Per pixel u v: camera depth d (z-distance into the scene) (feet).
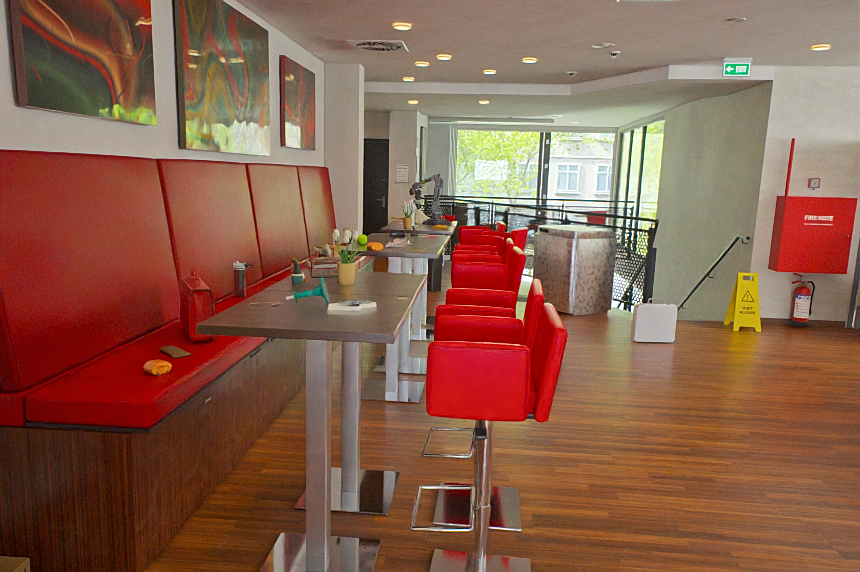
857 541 9.702
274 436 12.769
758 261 23.956
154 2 12.123
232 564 8.643
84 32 9.803
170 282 11.852
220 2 14.613
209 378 9.582
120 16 10.726
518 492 10.716
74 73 9.602
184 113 13.127
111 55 10.511
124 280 10.376
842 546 9.552
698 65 23.016
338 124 24.923
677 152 33.756
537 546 9.258
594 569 8.765
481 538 8.144
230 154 15.969
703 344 20.952
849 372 18.350
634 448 12.714
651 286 24.893
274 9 16.696
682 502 10.658
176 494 9.250
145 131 11.971
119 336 10.120
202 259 13.218
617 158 49.157
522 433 13.272
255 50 16.891
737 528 9.927
